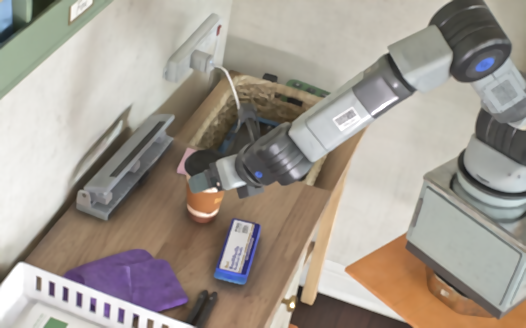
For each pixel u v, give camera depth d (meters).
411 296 1.824
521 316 1.823
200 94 2.311
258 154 1.414
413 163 2.383
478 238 1.695
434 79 1.347
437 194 1.740
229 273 1.551
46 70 1.422
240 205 1.733
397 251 1.927
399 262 1.900
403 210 2.468
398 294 1.823
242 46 2.369
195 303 1.513
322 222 2.465
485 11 1.333
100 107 1.693
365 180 2.458
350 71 2.305
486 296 1.728
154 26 1.830
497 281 1.691
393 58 1.337
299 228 1.706
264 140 1.425
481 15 1.324
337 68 2.312
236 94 2.161
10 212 1.456
